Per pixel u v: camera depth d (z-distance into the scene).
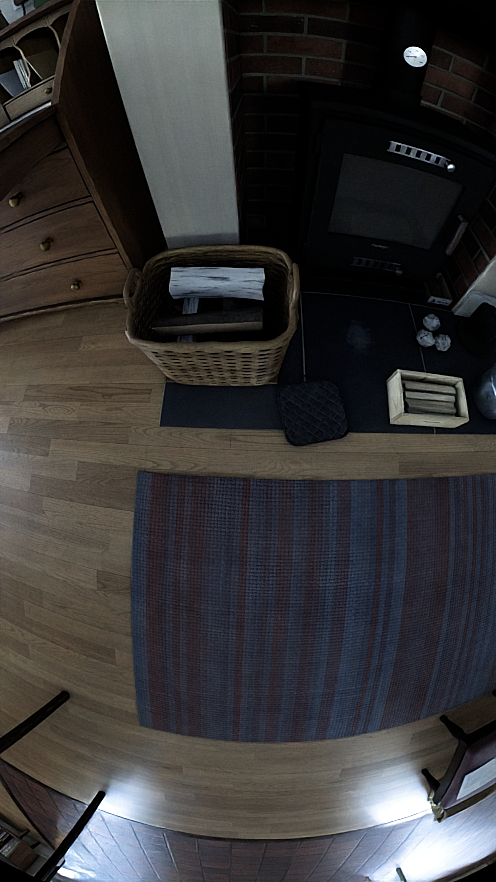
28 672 0.559
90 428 0.833
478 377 0.840
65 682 0.564
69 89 0.226
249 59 0.381
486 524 0.688
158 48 0.204
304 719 0.533
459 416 0.751
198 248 0.690
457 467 0.756
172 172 0.518
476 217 0.650
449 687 0.515
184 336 0.690
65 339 0.943
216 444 0.807
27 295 0.775
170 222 0.674
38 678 0.556
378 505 0.734
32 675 0.557
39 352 0.934
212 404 0.837
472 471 0.749
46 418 0.849
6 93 0.234
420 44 0.168
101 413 0.846
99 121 0.361
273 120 0.598
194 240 0.745
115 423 0.835
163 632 0.642
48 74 0.250
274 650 0.621
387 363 0.862
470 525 0.693
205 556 0.710
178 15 0.135
